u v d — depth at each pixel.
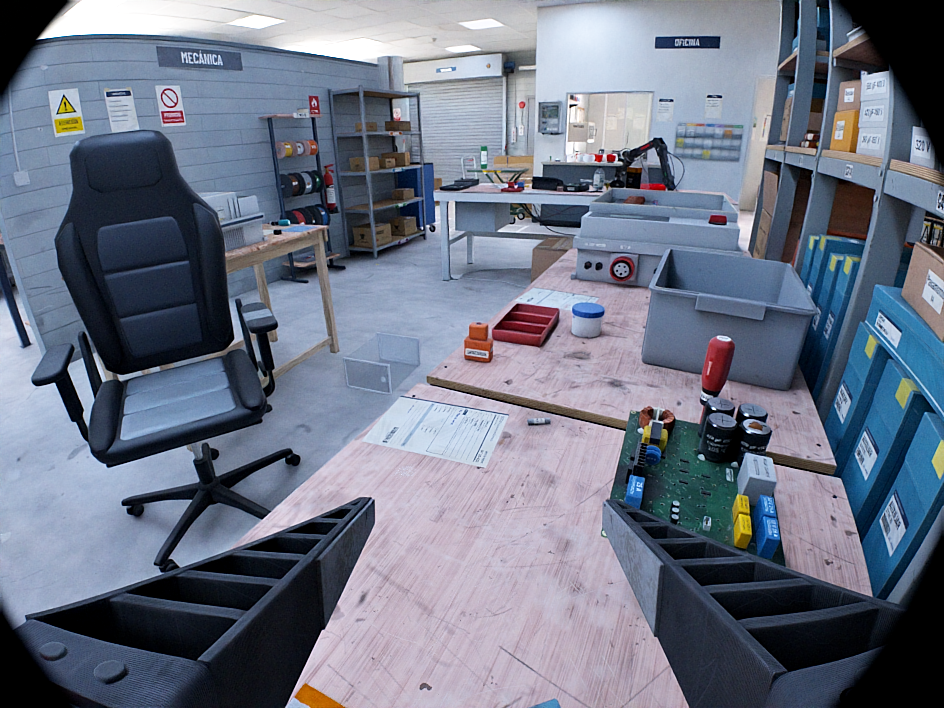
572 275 1.494
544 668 0.397
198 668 0.055
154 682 0.051
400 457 0.685
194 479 1.818
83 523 1.568
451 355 1.001
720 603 0.076
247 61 3.637
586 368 0.930
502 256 5.121
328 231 4.701
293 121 4.241
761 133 7.688
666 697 0.363
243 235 2.130
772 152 1.733
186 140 3.325
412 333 3.163
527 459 0.673
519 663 0.402
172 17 5.032
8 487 1.717
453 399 0.833
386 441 0.722
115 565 1.403
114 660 0.053
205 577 0.083
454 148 10.469
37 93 2.294
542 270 3.952
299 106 4.266
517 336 1.038
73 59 2.434
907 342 0.552
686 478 0.490
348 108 4.882
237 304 1.679
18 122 2.241
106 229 1.377
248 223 2.144
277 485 1.788
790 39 1.658
